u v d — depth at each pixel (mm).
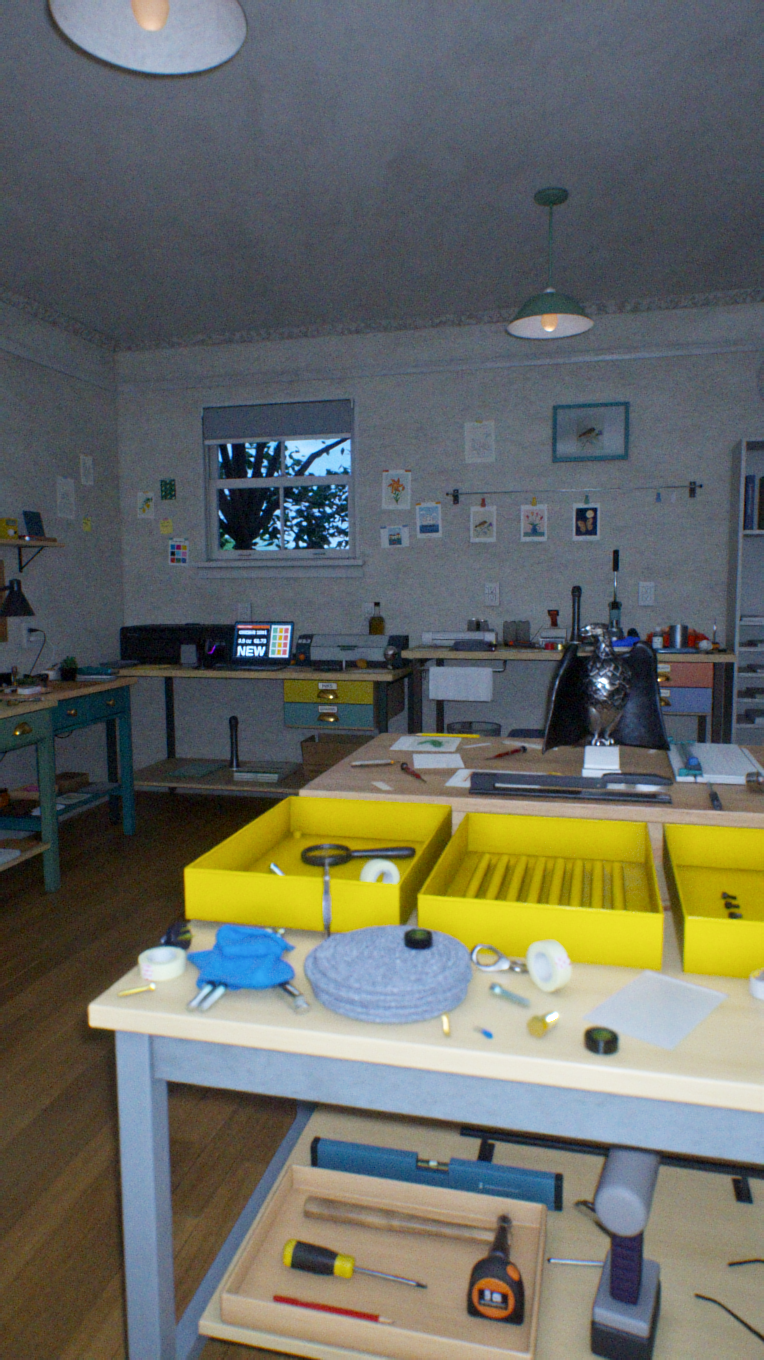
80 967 2783
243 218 3233
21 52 2212
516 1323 1138
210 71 2301
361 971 993
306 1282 1212
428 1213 1342
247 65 2276
